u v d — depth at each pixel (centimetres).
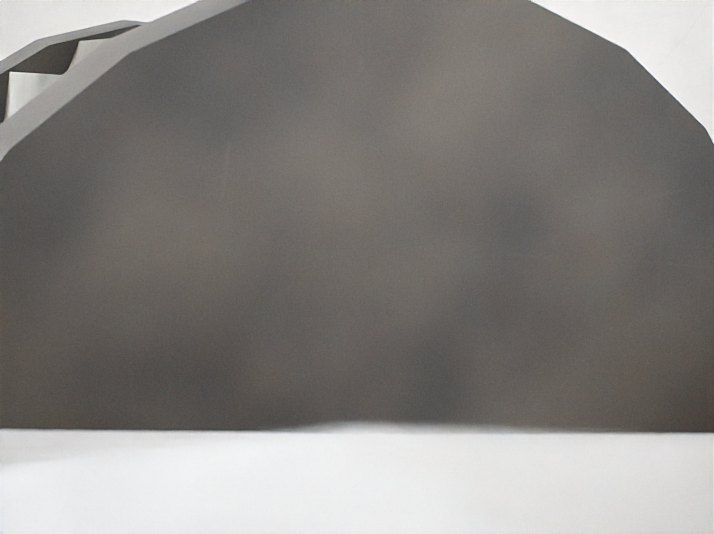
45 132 9.9
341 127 10.7
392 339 11.2
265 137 10.5
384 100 10.8
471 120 11.1
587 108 11.4
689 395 12.4
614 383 12.0
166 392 10.6
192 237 10.4
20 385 10.2
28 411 10.3
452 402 11.5
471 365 11.5
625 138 11.6
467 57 10.9
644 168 11.7
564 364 11.8
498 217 11.3
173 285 10.5
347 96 10.7
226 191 10.5
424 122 10.9
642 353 12.1
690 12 37.1
